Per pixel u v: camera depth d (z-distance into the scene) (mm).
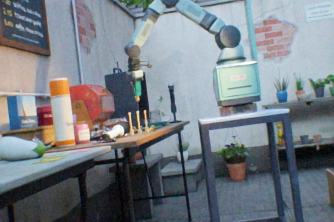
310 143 4969
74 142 1941
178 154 5300
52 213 2697
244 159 5042
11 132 1925
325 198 3681
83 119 2653
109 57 4374
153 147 5634
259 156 5423
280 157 5384
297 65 5370
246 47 5470
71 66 3322
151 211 3799
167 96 5616
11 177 957
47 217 2625
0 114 2254
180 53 5599
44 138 1991
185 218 3659
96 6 4155
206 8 5557
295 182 2064
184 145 5394
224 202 4042
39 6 2859
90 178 3421
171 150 5596
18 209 2311
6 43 2360
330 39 5315
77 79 3413
